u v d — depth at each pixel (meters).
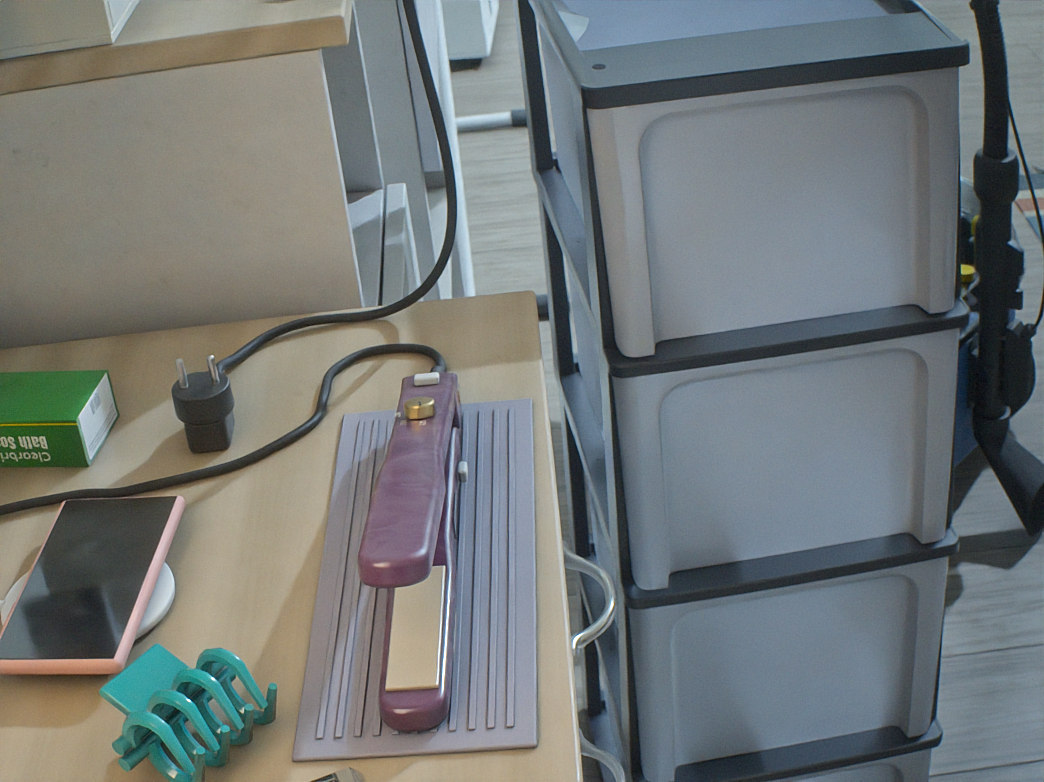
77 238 1.247
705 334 1.310
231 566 0.991
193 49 1.160
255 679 0.903
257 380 1.163
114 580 0.965
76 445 1.101
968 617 1.957
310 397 1.132
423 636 0.872
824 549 1.412
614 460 1.370
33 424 1.101
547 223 1.613
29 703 0.918
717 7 1.318
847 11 1.274
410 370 1.139
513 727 0.832
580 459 1.748
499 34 3.873
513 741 0.824
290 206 1.219
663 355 1.295
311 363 1.169
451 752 0.828
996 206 1.877
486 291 2.844
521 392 1.093
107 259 1.254
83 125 1.199
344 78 1.513
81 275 1.263
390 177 1.673
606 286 1.289
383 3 1.578
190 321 1.275
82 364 1.225
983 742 1.781
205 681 0.830
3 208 1.239
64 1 1.157
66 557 0.992
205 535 1.022
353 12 1.479
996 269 1.919
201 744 0.867
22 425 1.104
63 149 1.210
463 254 2.758
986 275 1.932
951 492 1.388
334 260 1.239
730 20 1.289
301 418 1.113
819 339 1.276
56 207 1.235
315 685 0.886
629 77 1.186
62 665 0.912
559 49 1.270
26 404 1.118
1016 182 1.856
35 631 0.937
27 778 0.867
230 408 1.086
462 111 3.514
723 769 1.523
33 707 0.915
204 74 1.171
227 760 0.841
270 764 0.846
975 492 2.156
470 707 0.848
